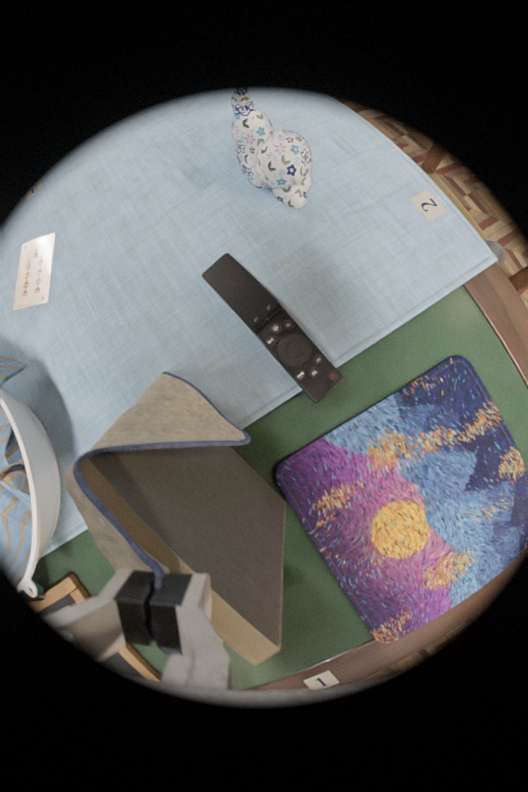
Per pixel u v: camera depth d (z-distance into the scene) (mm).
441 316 246
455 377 240
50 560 285
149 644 71
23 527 281
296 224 263
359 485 247
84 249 290
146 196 283
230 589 103
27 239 303
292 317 260
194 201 276
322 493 250
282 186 238
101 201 291
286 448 258
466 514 234
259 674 253
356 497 247
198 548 109
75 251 292
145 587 77
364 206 255
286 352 243
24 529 281
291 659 250
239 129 217
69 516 281
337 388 255
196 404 210
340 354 254
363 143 257
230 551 125
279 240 264
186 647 62
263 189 268
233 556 124
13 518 266
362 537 245
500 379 237
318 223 260
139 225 283
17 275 302
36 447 243
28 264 299
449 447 238
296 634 251
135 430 141
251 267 266
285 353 243
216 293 259
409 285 248
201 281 272
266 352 262
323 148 262
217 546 121
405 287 249
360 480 247
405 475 242
